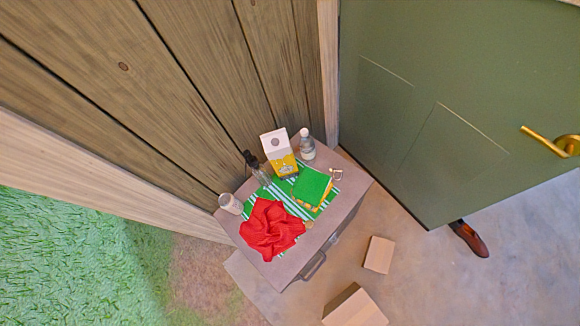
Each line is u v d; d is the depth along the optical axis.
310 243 0.678
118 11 0.255
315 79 0.857
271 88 0.682
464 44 0.416
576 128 0.314
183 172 0.564
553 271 0.924
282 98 0.762
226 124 0.610
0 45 0.177
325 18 0.640
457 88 0.504
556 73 0.299
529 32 0.300
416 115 0.708
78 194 0.326
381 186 1.336
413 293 0.971
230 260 1.125
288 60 0.662
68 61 0.238
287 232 0.659
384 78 0.723
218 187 0.742
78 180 0.316
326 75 0.871
